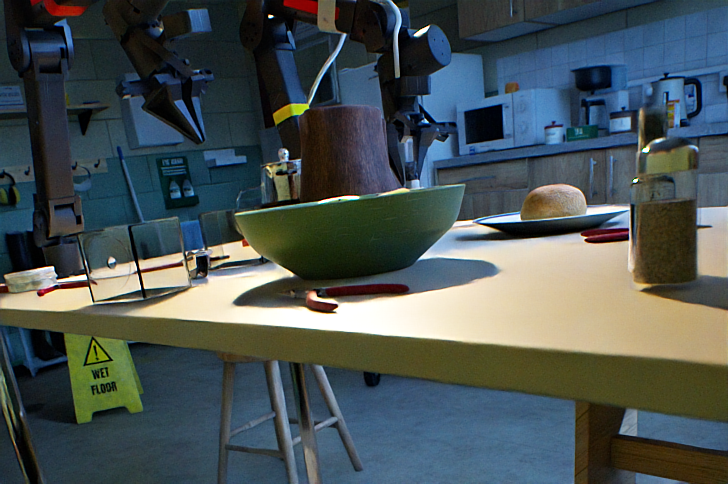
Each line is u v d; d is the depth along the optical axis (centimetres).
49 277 108.2
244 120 529.4
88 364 309.6
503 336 35.2
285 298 58.4
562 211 85.4
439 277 58.6
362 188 86.2
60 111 109.4
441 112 363.9
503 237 86.4
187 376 371.9
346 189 86.0
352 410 277.4
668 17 306.9
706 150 266.5
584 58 340.4
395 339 38.9
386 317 44.1
